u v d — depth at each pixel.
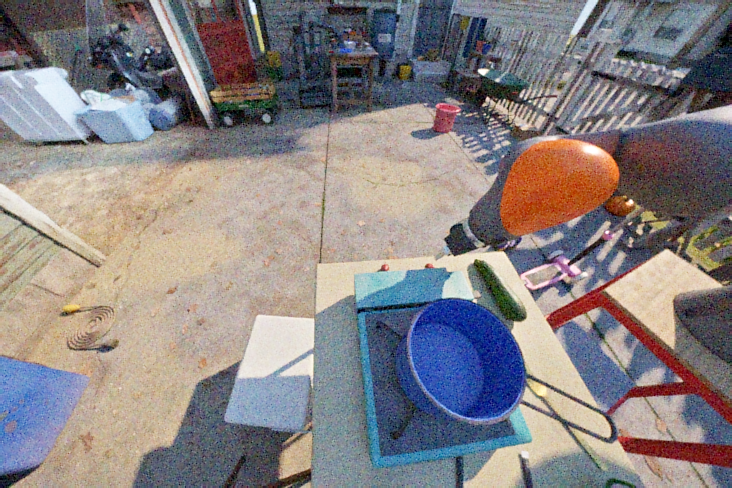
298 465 0.820
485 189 2.065
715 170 0.199
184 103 3.214
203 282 1.372
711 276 1.102
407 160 2.395
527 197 0.291
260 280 1.389
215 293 1.323
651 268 0.614
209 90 2.825
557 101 2.672
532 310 0.514
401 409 0.328
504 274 0.583
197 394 0.970
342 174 2.191
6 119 2.499
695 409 0.905
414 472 0.330
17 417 0.698
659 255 0.649
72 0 3.561
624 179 0.282
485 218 0.366
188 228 1.693
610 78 1.984
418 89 4.442
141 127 2.778
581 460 0.331
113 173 2.273
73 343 1.083
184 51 2.302
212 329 1.176
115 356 1.062
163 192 2.019
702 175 0.207
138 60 3.492
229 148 2.605
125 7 3.847
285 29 4.620
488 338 0.307
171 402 0.944
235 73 3.763
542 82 2.802
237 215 1.792
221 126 3.092
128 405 0.926
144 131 2.832
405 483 0.321
